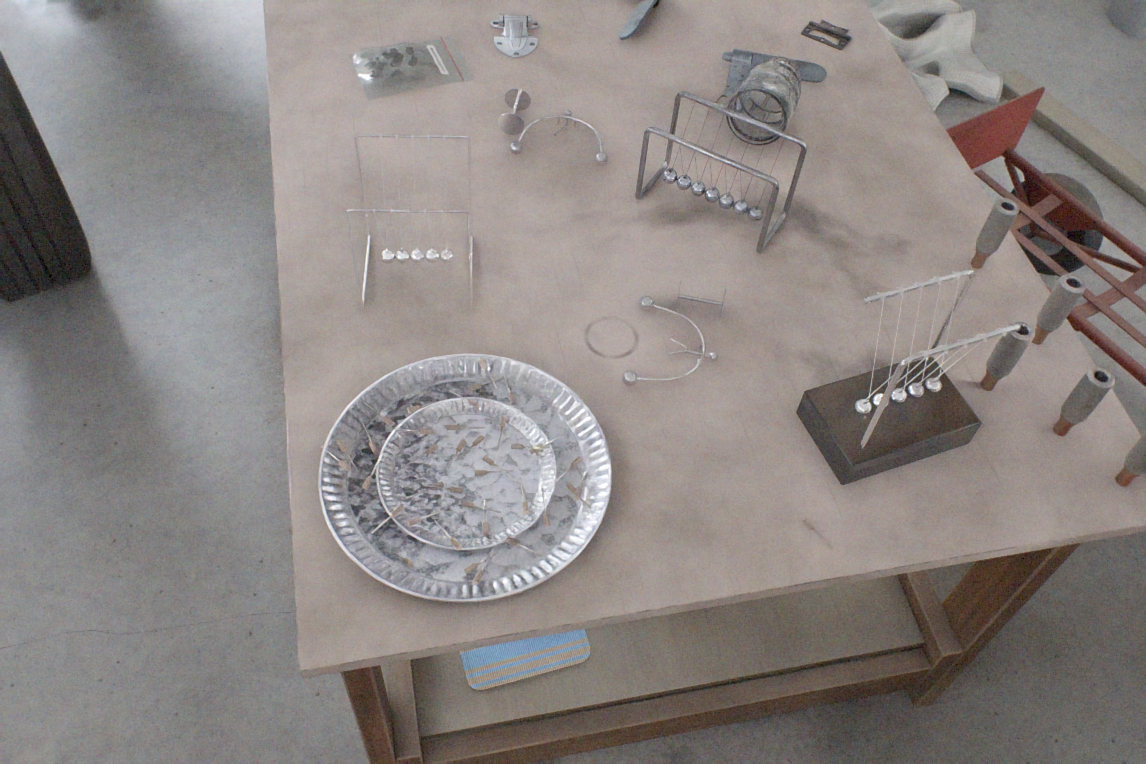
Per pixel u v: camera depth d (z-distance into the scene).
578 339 1.317
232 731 1.781
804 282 1.402
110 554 1.966
